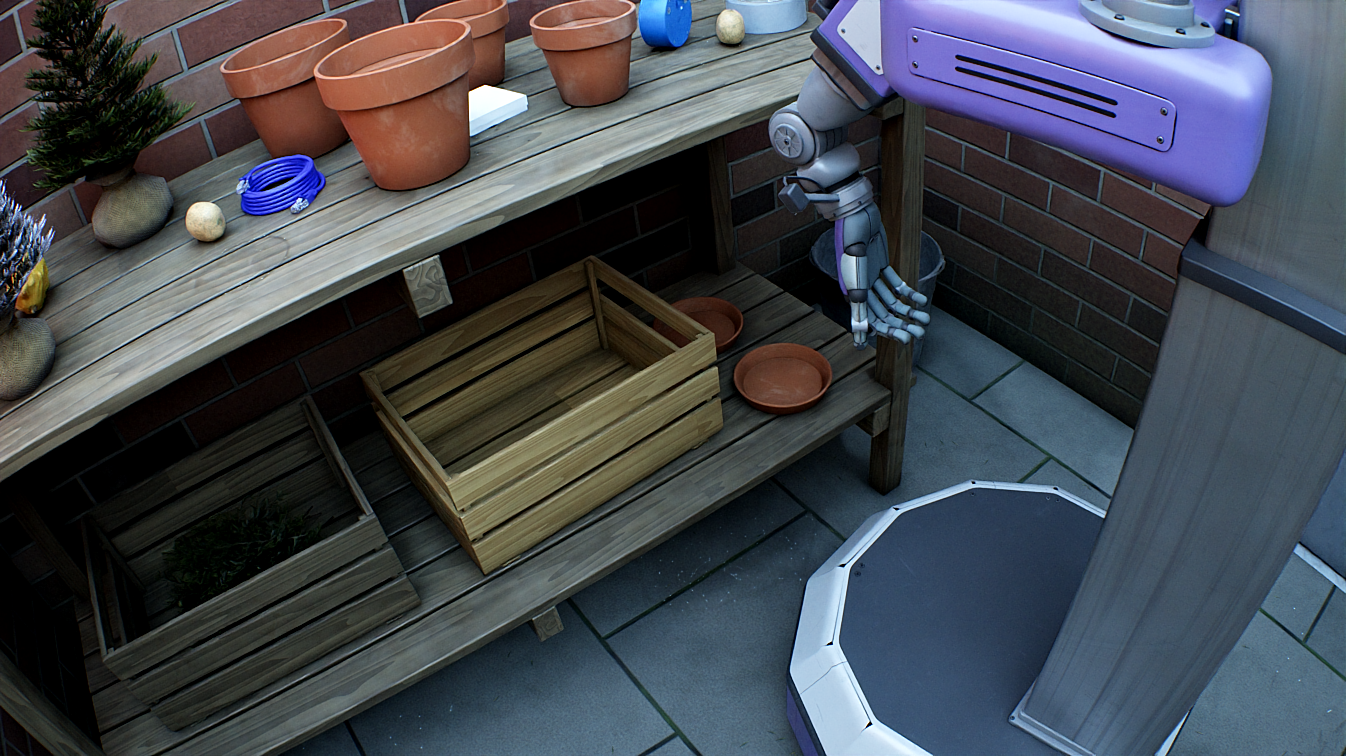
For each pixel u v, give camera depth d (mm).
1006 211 1689
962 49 480
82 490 1218
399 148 854
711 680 1341
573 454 1210
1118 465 1565
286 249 839
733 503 1627
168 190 948
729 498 1308
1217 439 573
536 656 1410
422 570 1244
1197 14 441
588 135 959
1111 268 1514
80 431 677
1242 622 626
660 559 1545
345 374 1442
